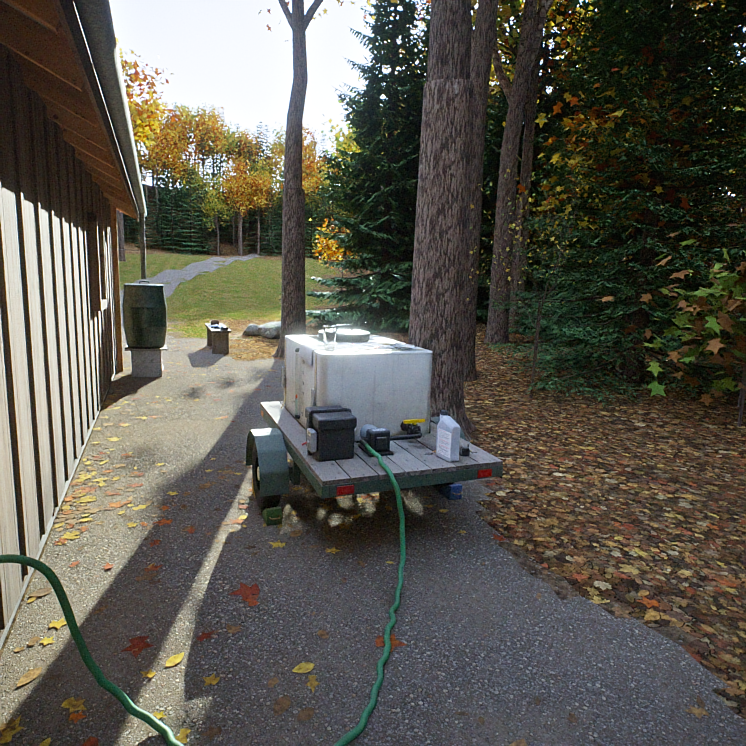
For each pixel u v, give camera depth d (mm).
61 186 3618
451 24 4589
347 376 3132
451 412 5068
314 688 1929
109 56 2076
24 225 2565
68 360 3776
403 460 2907
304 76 9230
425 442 3246
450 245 4851
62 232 3640
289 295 9653
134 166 4219
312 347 3290
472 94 4734
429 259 4885
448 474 2837
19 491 2360
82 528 3061
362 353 3151
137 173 4566
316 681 1961
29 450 2593
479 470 2902
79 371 4180
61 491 3366
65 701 1832
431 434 3431
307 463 2828
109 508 3329
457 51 4624
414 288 5040
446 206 4800
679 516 3509
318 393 3139
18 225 2520
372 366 3181
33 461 2666
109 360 6819
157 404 5981
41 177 3068
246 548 2903
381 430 2984
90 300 5108
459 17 4590
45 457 2940
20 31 2183
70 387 3813
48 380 3043
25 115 2729
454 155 4735
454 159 4740
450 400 5070
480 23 7473
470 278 7910
